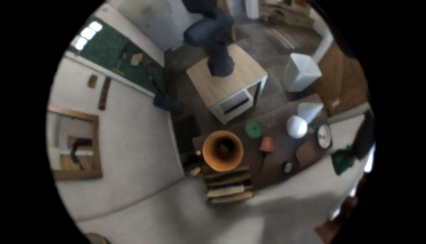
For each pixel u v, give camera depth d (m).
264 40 1.227
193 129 1.402
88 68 0.290
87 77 0.307
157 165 0.979
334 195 0.083
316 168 0.292
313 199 0.154
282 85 1.110
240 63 0.582
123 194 0.475
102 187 0.333
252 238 0.152
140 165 0.768
